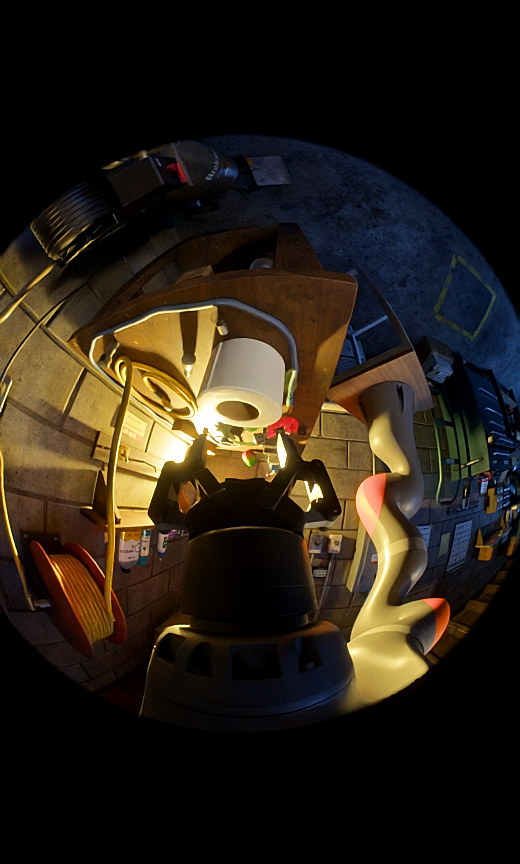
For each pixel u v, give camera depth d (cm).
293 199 31.9
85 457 44.0
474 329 37.6
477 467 49.9
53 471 32.0
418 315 66.9
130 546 48.9
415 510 35.4
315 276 16.5
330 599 81.2
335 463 114.1
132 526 46.1
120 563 43.9
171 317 26.2
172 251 46.7
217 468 128.7
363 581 72.2
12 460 18.6
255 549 7.3
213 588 5.9
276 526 10.8
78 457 41.3
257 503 11.5
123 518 50.4
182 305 23.0
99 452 47.9
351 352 105.2
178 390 47.9
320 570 89.8
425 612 7.2
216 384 27.2
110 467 25.1
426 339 75.9
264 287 19.6
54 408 31.9
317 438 122.4
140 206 10.7
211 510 11.8
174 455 97.0
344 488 107.3
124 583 52.5
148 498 76.0
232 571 6.4
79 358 37.5
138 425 68.1
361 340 110.2
